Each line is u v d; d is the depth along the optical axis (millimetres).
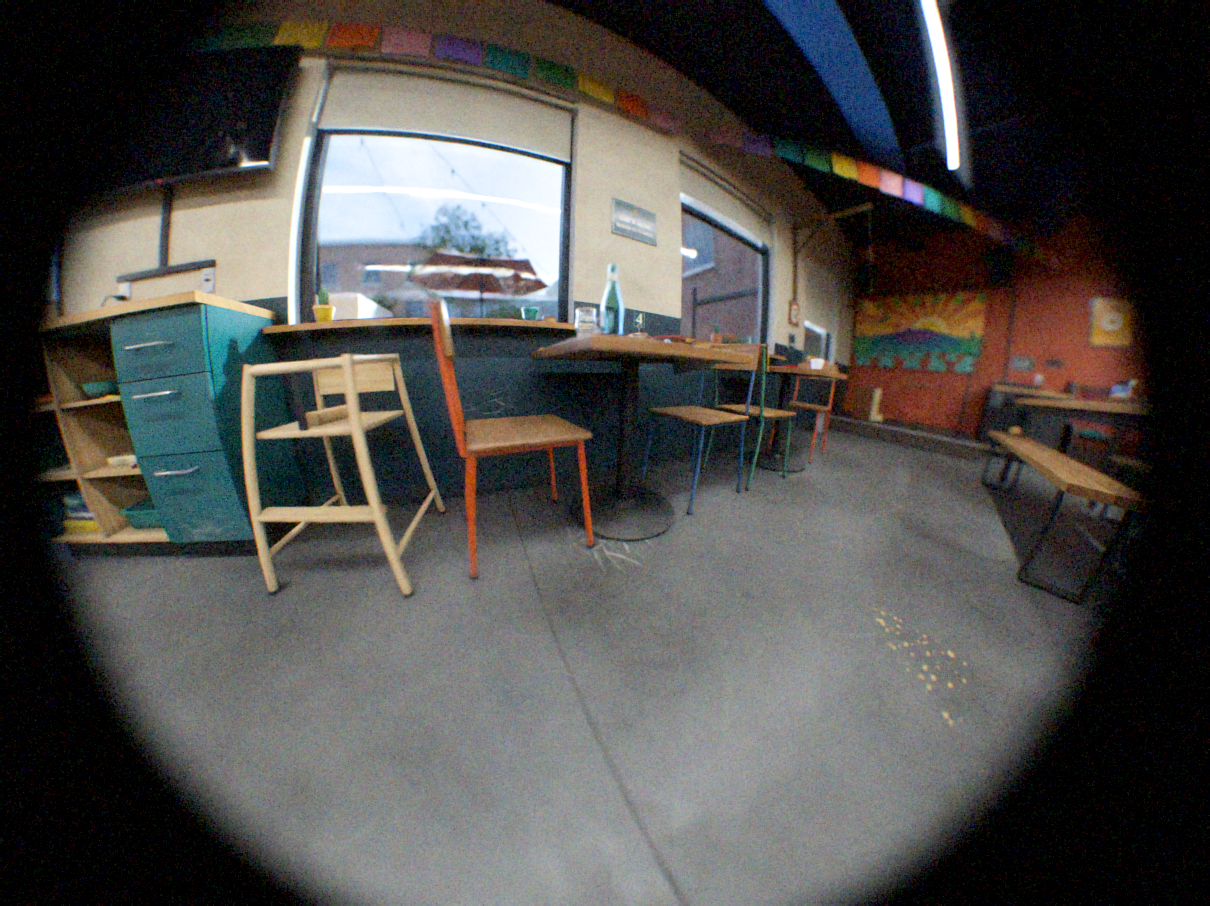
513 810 198
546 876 118
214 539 458
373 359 639
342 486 894
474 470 670
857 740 220
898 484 1227
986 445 1591
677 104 1228
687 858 133
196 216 402
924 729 178
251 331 573
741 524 1019
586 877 119
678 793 222
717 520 1064
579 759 283
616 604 652
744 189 1659
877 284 2875
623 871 126
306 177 634
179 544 414
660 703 381
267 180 522
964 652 261
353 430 537
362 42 437
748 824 159
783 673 396
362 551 745
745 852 125
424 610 570
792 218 2042
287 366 464
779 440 1727
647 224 1357
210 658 227
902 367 2749
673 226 1443
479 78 770
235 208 488
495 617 586
